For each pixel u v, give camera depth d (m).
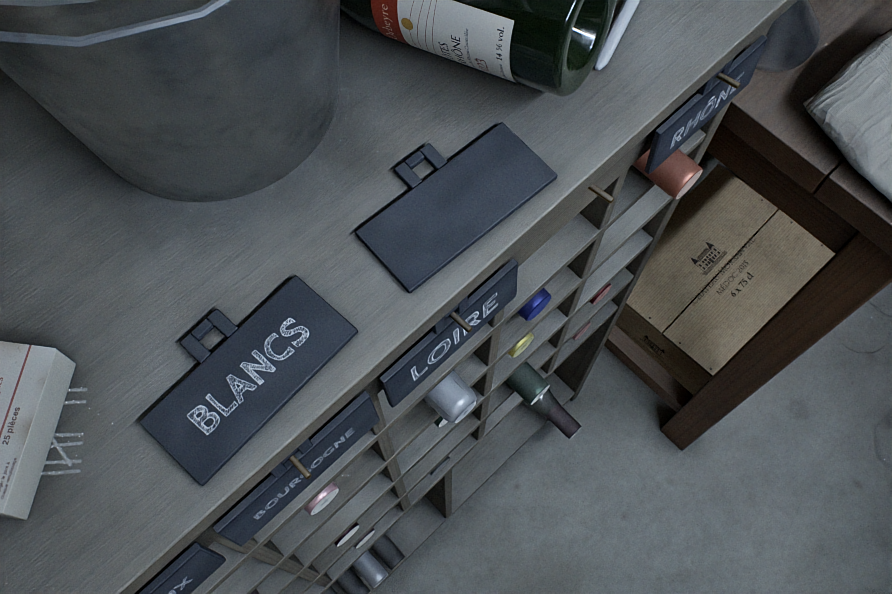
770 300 1.473
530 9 0.449
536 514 1.512
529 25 0.452
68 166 0.513
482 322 0.566
